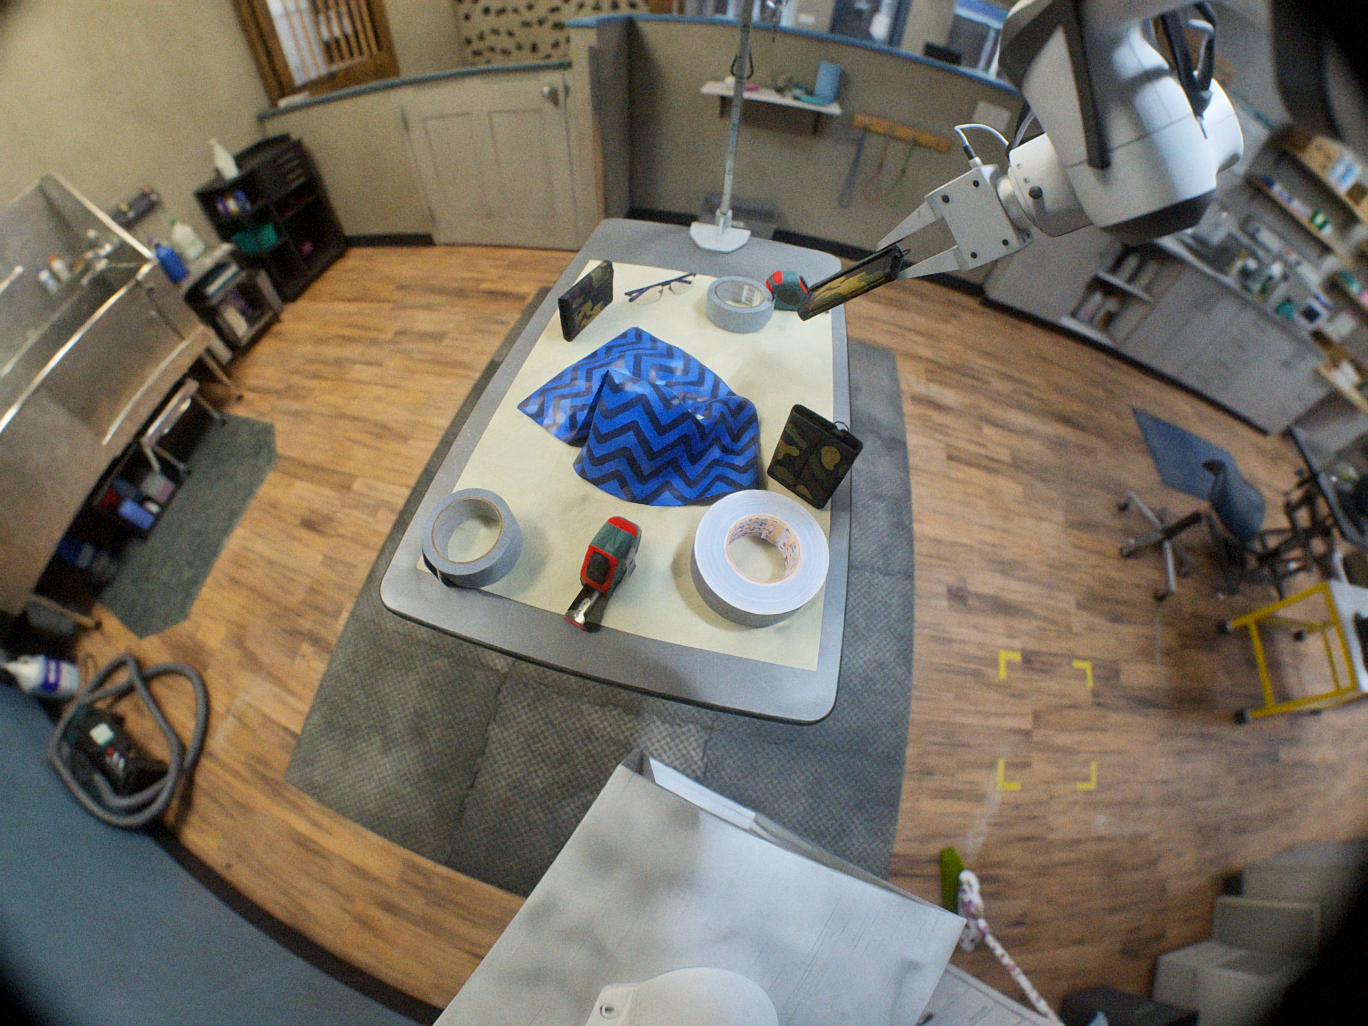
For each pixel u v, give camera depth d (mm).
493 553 477
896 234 415
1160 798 918
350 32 1968
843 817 1040
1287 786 769
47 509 936
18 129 597
